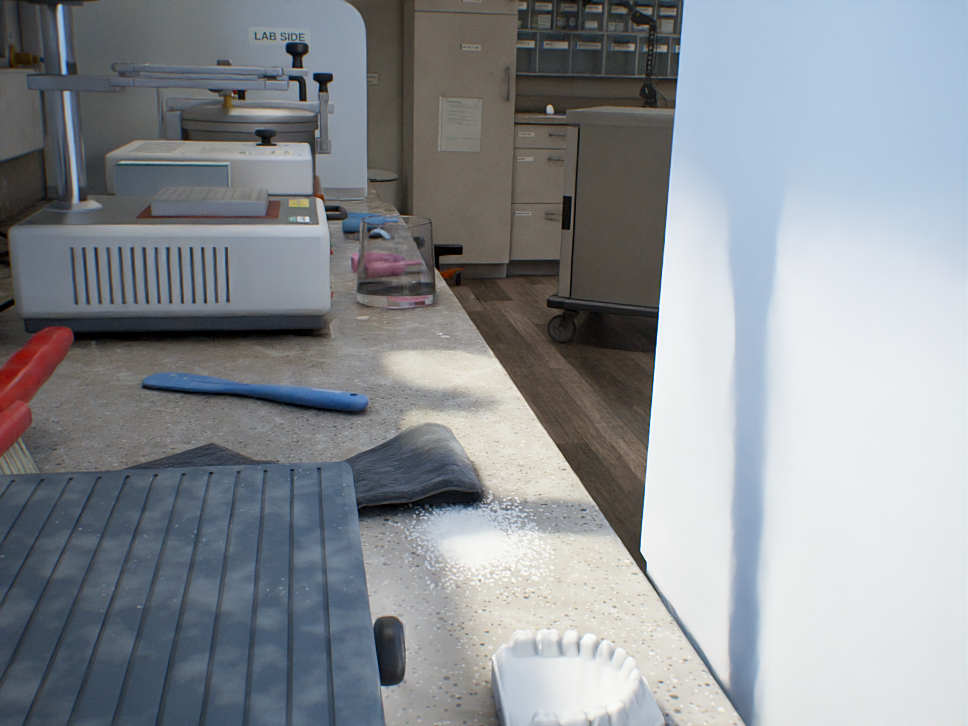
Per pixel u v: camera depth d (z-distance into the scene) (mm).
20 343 893
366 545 536
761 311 552
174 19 1775
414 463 603
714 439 624
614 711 360
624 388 3839
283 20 1806
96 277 883
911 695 411
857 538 452
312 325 933
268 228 899
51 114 930
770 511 544
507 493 607
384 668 344
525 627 461
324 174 1896
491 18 5299
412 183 5503
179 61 1796
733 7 585
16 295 876
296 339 932
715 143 616
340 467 383
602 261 4290
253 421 716
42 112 1778
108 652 260
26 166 1681
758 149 553
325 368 845
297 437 688
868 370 441
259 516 340
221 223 901
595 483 2945
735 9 582
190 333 942
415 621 464
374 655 265
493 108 5434
